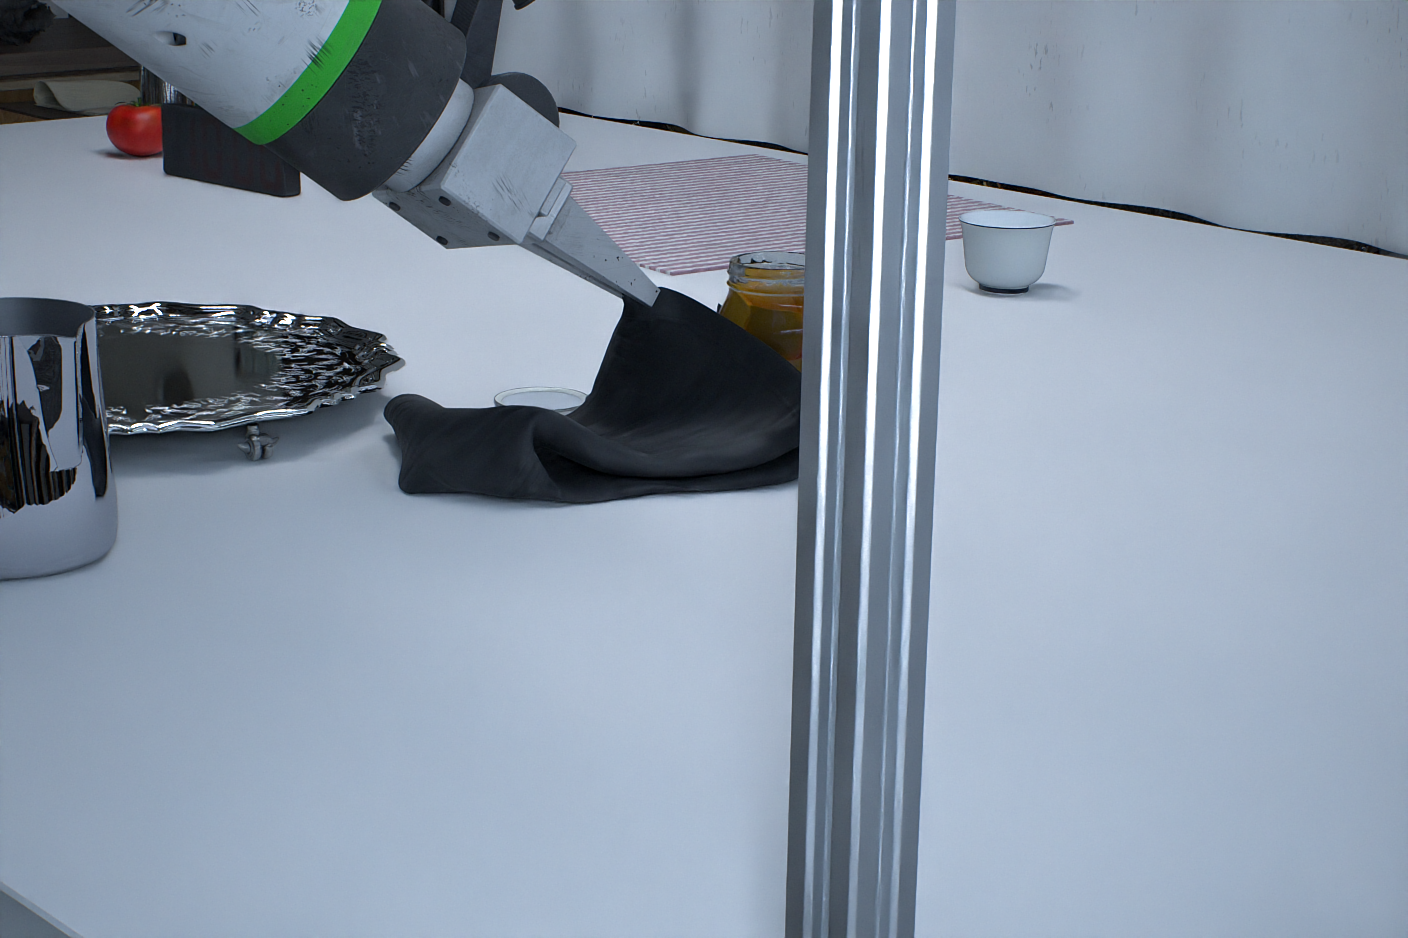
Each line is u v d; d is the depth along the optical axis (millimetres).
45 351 1074
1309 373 1517
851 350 483
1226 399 1450
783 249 1858
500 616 1062
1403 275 1817
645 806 872
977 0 2177
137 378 1376
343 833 846
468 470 1219
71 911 785
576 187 2109
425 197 1224
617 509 1216
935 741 935
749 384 1290
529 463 1210
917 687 509
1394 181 1895
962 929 785
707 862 829
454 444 1230
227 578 1104
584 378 1471
